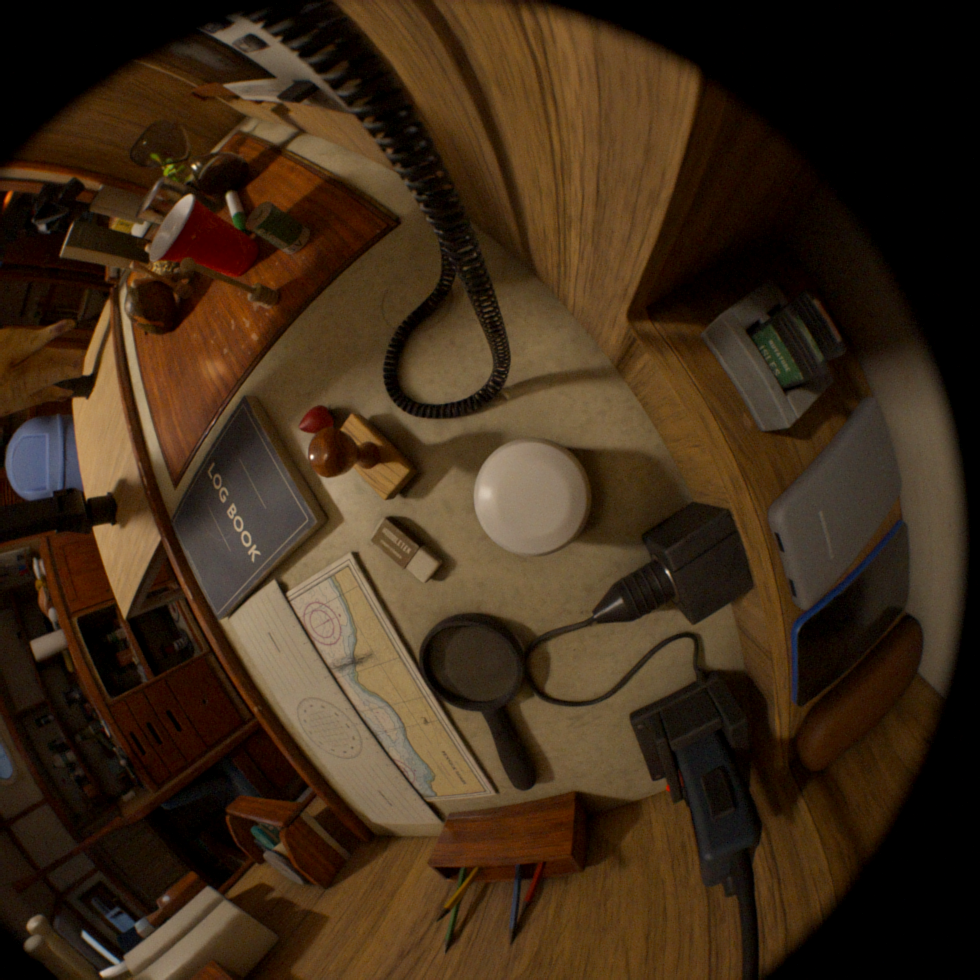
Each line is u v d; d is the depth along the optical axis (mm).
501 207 121
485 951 132
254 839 392
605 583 201
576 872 170
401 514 249
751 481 108
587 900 141
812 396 63
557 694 228
